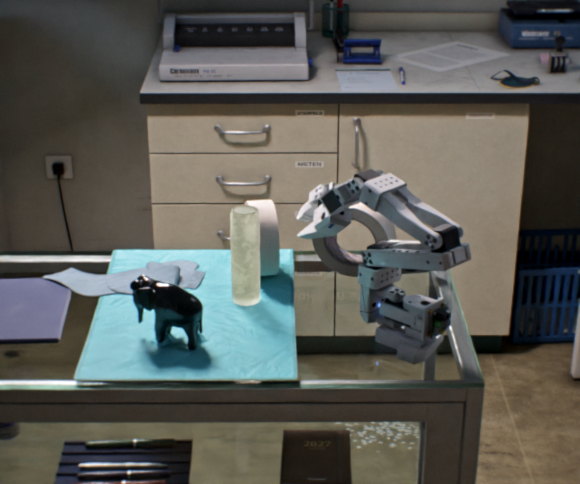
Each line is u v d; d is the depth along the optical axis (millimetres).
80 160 3929
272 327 1650
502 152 3222
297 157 3226
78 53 3769
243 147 3213
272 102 3112
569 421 3212
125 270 1821
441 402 1529
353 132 3195
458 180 3258
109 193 3981
